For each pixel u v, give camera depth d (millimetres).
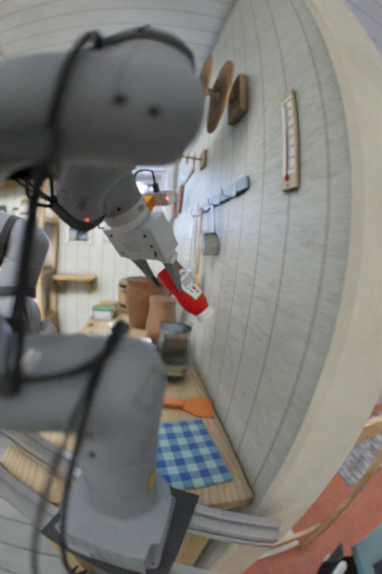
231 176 550
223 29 419
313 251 271
